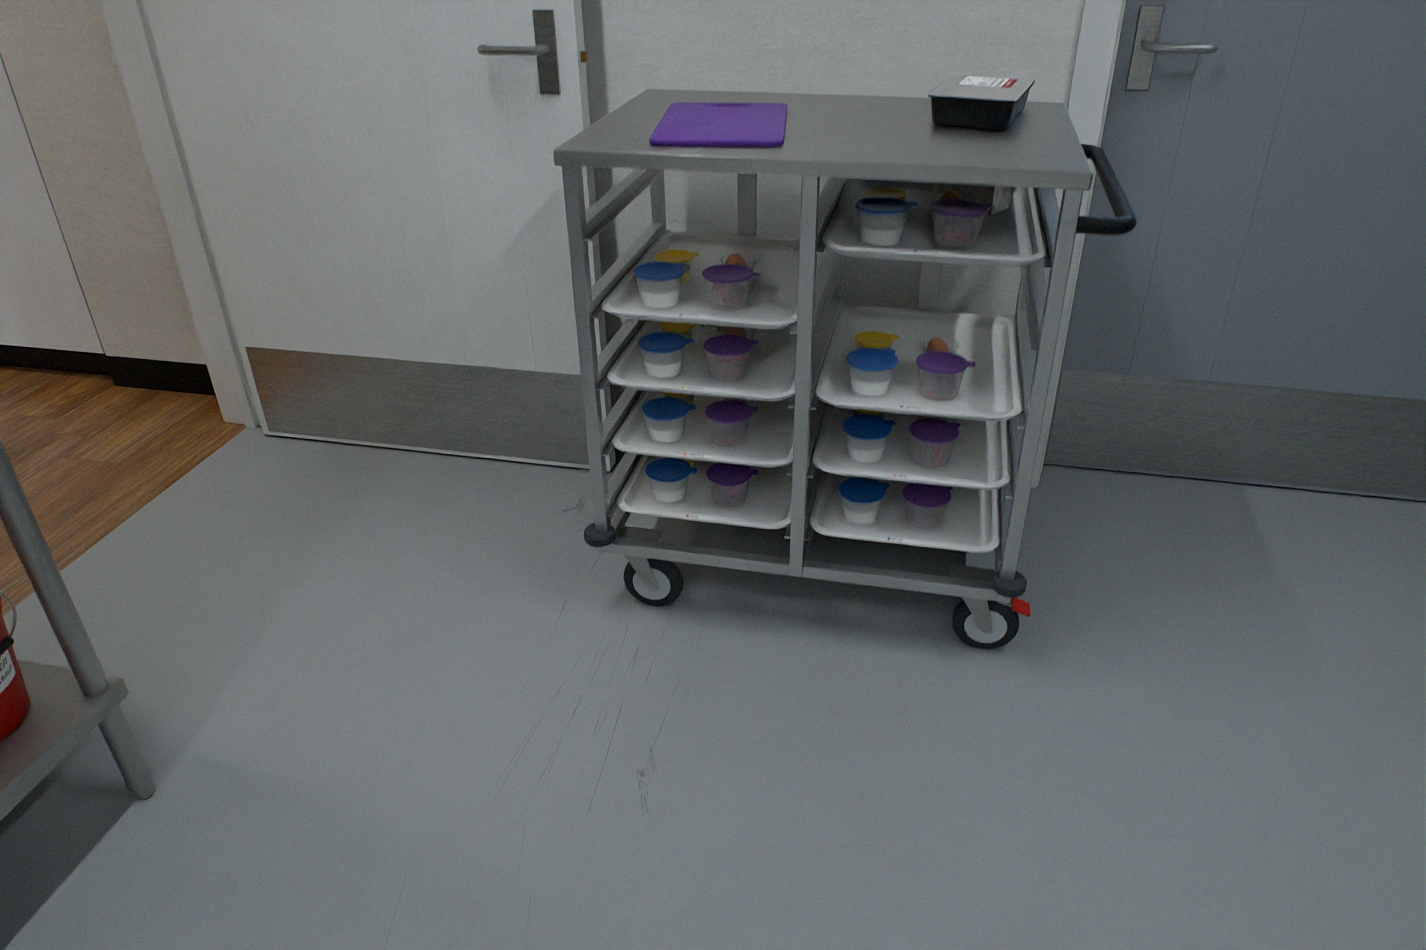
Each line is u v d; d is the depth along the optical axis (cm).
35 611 203.7
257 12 206.8
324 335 246.0
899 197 166.4
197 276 251.4
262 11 206.5
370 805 160.1
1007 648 191.2
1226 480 241.0
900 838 153.6
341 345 246.5
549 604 204.4
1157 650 190.0
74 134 254.9
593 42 210.0
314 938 139.7
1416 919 139.6
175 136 231.7
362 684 184.4
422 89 207.9
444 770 166.4
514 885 147.1
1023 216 172.0
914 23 194.7
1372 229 204.9
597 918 142.3
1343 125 196.2
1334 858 148.9
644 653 191.2
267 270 239.8
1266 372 225.3
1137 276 220.6
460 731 174.0
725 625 198.1
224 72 215.5
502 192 216.0
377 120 213.6
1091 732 172.1
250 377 258.1
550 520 231.1
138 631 198.0
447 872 149.1
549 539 224.5
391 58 205.8
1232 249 213.2
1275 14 189.1
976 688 181.9
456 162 214.7
